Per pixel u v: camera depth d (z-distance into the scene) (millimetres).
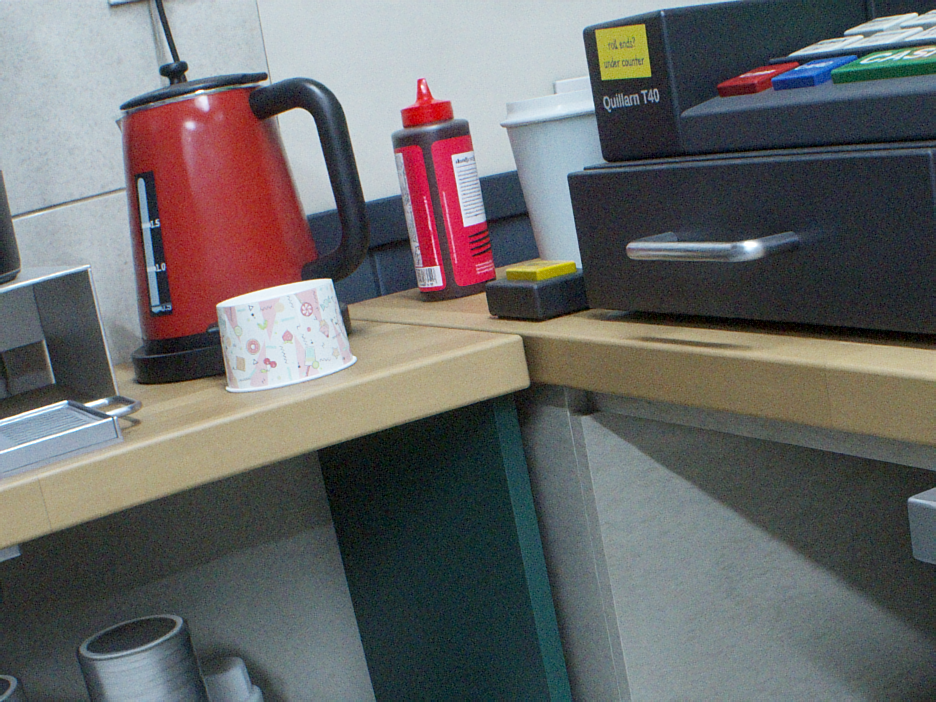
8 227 1044
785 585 1219
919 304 764
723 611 1187
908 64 783
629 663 1145
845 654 1272
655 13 910
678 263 928
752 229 856
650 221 938
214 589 1369
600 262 1003
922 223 742
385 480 1277
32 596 1267
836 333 851
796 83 863
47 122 1206
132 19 1229
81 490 870
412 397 988
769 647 1222
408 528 1267
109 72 1228
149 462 892
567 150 1214
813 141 830
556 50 1481
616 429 1097
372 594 1396
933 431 728
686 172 890
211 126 1062
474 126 1448
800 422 814
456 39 1416
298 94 1069
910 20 928
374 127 1388
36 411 1000
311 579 1425
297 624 1426
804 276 832
